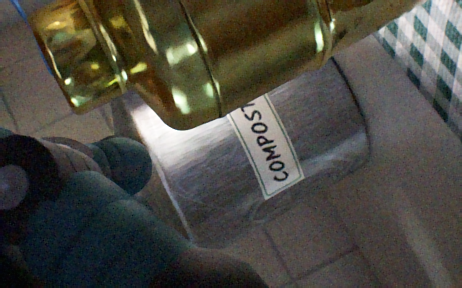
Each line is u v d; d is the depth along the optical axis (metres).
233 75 0.312
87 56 0.317
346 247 1.002
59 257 0.123
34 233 0.125
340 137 0.737
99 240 0.121
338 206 0.991
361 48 0.663
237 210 0.724
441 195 0.652
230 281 0.115
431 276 0.778
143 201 0.199
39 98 1.142
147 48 0.299
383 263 0.920
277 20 0.308
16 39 1.193
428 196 0.681
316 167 0.740
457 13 0.480
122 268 0.119
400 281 0.889
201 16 0.298
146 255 0.119
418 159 0.661
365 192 0.851
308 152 0.730
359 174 0.841
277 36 0.311
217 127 0.712
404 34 0.562
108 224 0.123
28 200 0.127
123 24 0.303
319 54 0.328
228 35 0.303
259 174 0.718
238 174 0.712
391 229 0.827
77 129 1.114
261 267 1.000
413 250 0.791
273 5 0.305
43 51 0.317
